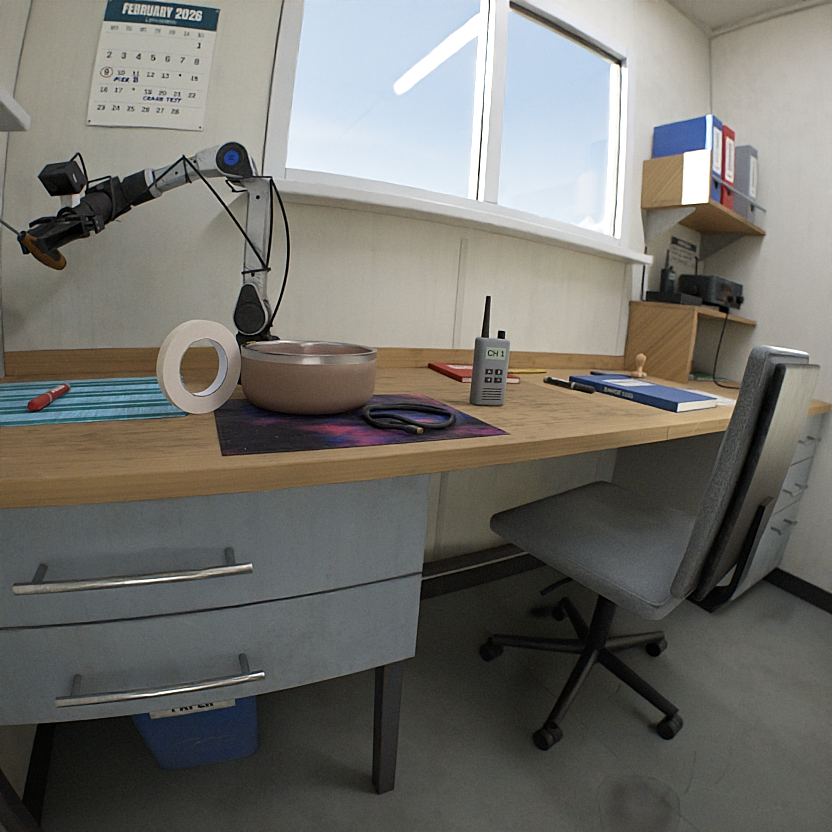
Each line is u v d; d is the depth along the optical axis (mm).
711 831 594
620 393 966
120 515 395
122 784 630
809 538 1332
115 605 408
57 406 553
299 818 648
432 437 568
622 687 1015
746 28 1300
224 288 925
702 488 1336
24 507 331
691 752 791
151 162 787
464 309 1211
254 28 795
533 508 1017
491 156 1130
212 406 605
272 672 515
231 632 478
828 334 1263
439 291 1165
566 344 1412
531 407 793
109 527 392
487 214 1066
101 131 722
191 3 718
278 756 778
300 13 821
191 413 590
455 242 1152
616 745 836
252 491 433
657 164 1352
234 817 625
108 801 586
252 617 486
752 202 1351
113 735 732
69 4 604
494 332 1273
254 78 831
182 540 430
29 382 686
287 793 697
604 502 1088
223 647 477
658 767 764
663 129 1339
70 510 370
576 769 781
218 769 720
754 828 577
